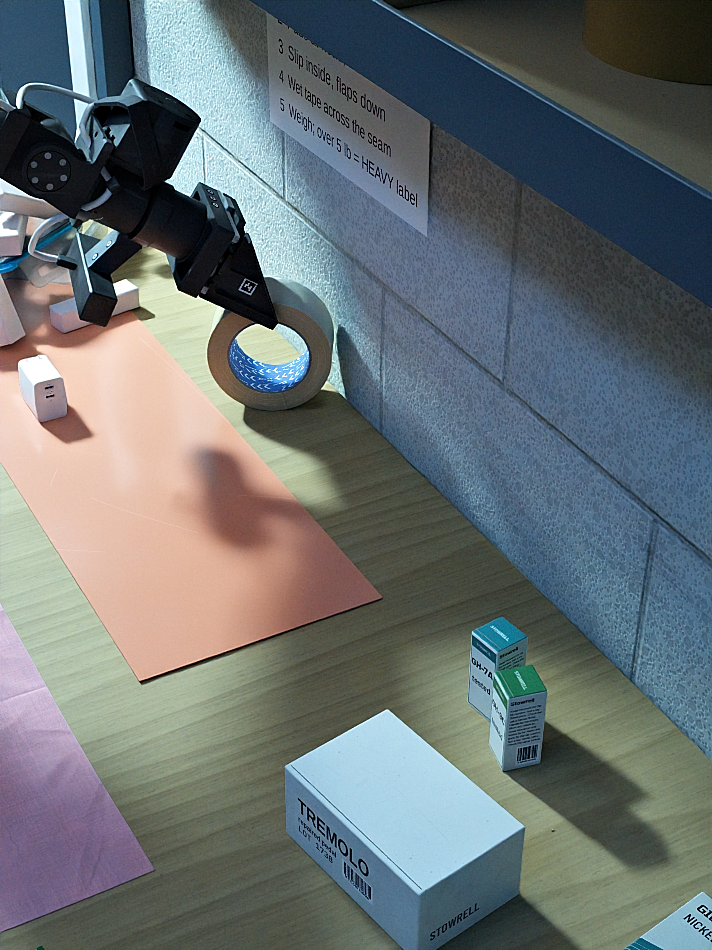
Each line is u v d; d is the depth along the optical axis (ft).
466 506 4.566
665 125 2.086
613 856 3.515
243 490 4.656
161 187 4.571
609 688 3.968
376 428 4.972
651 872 3.478
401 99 2.388
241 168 5.374
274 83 4.924
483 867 3.266
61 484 4.676
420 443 4.722
